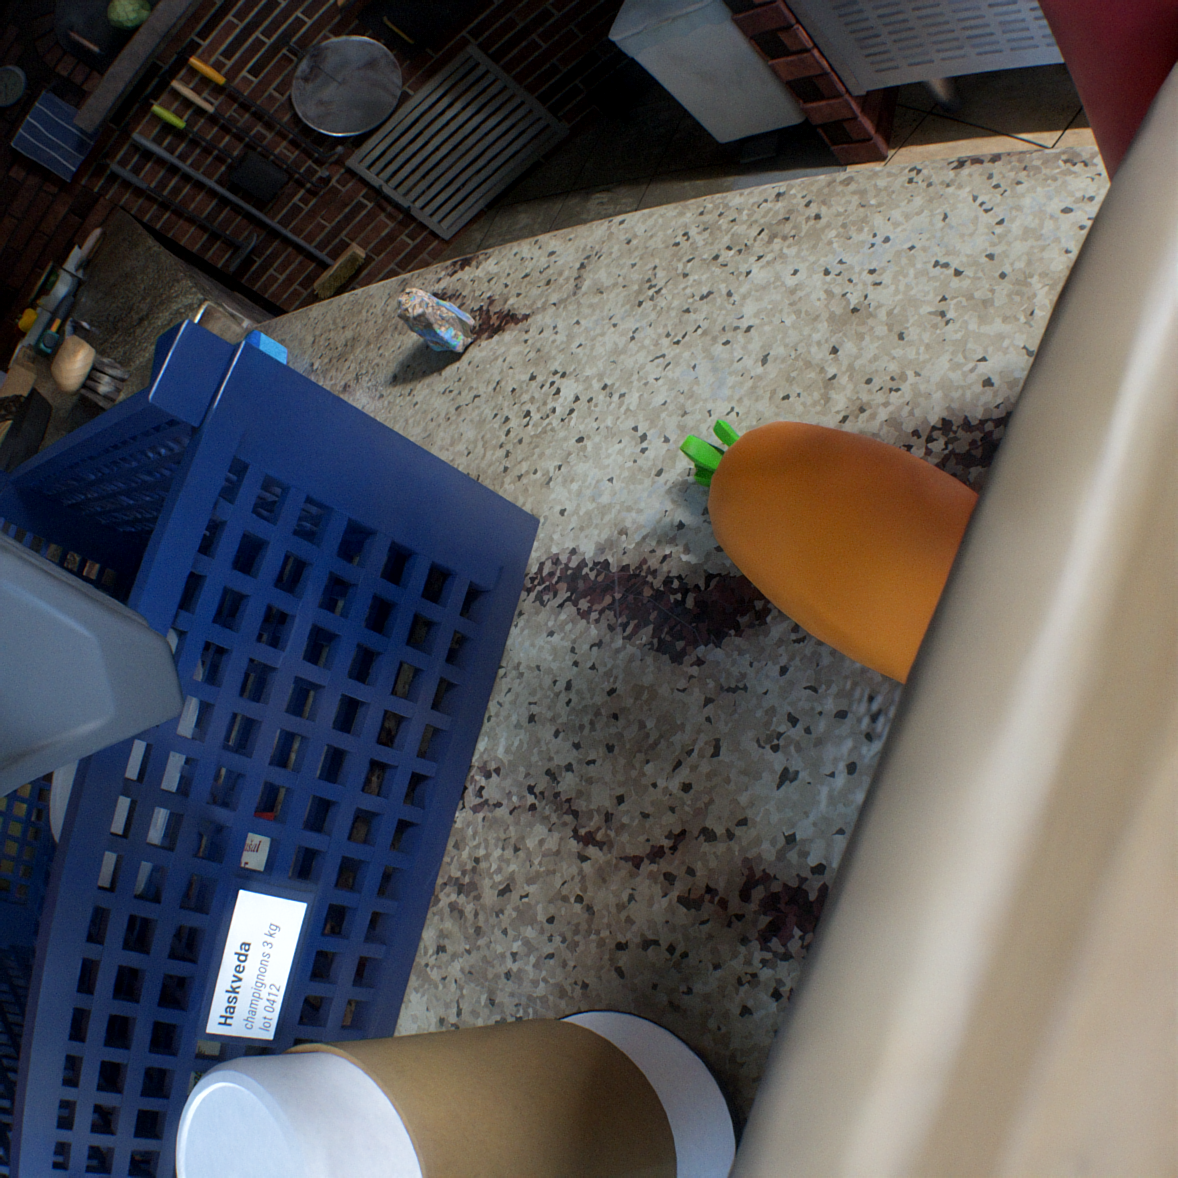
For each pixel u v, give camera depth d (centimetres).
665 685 22.1
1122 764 5.2
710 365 25.4
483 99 209.7
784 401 23.0
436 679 24.8
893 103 147.5
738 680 20.7
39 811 53.6
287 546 21.3
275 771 21.1
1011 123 128.9
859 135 142.5
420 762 24.5
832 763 18.3
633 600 23.9
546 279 33.1
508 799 24.1
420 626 29.8
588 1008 19.7
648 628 23.2
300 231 231.1
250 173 206.4
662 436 25.6
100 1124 29.1
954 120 138.6
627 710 22.6
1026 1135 5.1
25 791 53.5
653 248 29.4
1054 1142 5.2
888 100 145.9
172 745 19.0
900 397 20.5
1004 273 19.6
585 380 29.0
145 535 50.1
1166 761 5.8
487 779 25.0
